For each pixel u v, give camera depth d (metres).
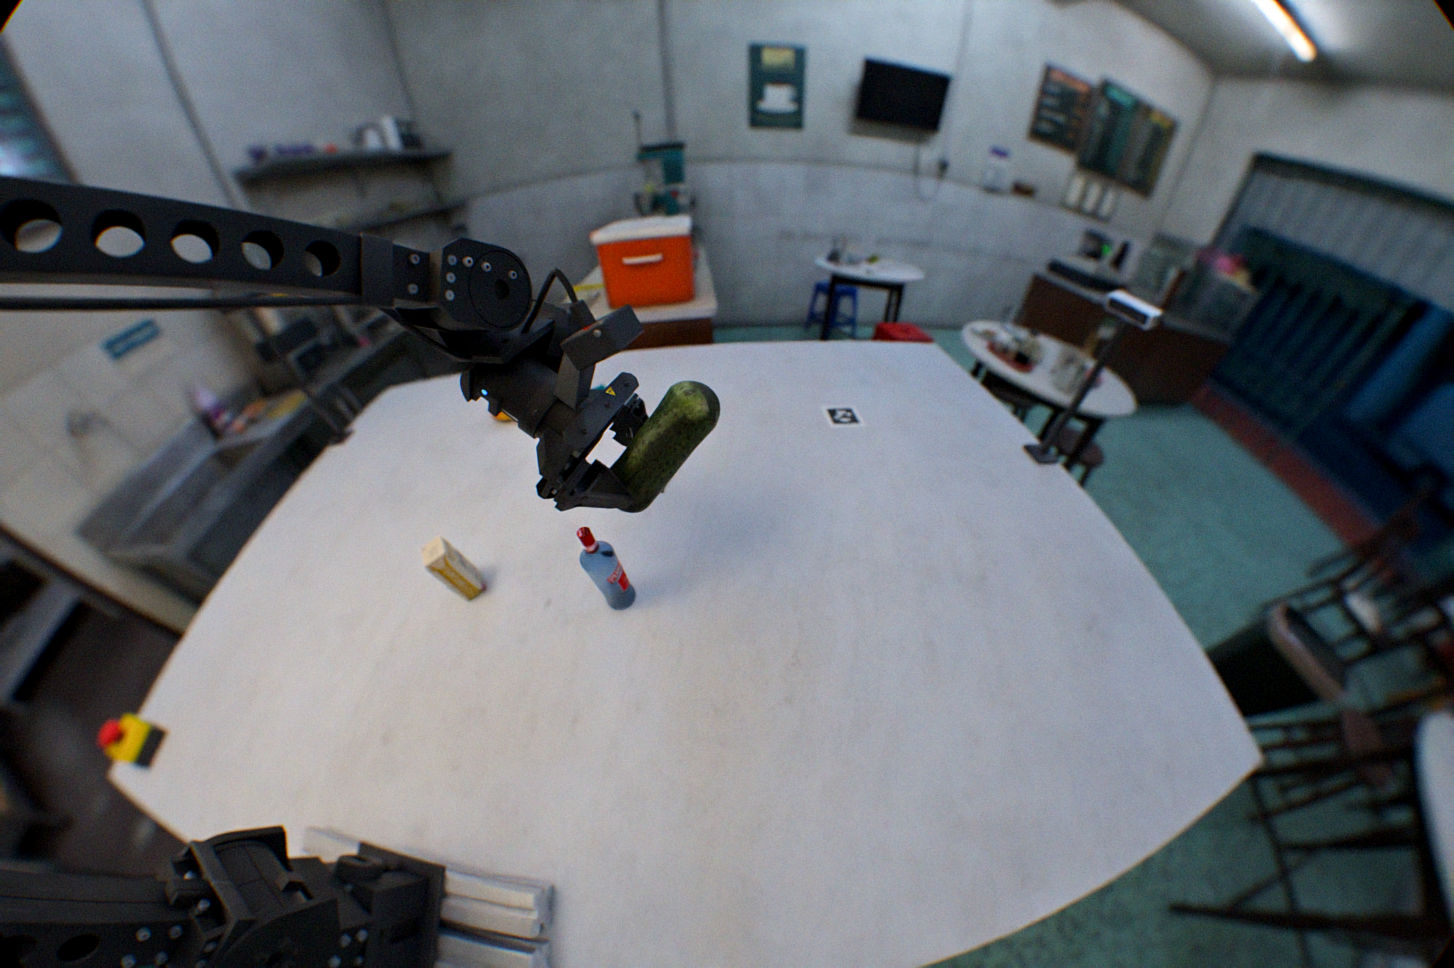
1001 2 1.160
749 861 0.241
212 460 0.719
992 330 1.241
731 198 2.339
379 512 0.553
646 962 0.176
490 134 1.750
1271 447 1.906
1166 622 0.348
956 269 2.793
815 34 1.489
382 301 0.137
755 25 1.448
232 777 0.203
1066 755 0.267
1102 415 0.863
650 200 1.542
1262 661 0.542
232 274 0.072
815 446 0.652
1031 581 0.430
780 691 0.358
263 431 0.761
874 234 2.578
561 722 0.332
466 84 1.460
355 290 0.126
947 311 3.118
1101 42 1.173
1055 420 1.376
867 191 2.316
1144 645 0.333
